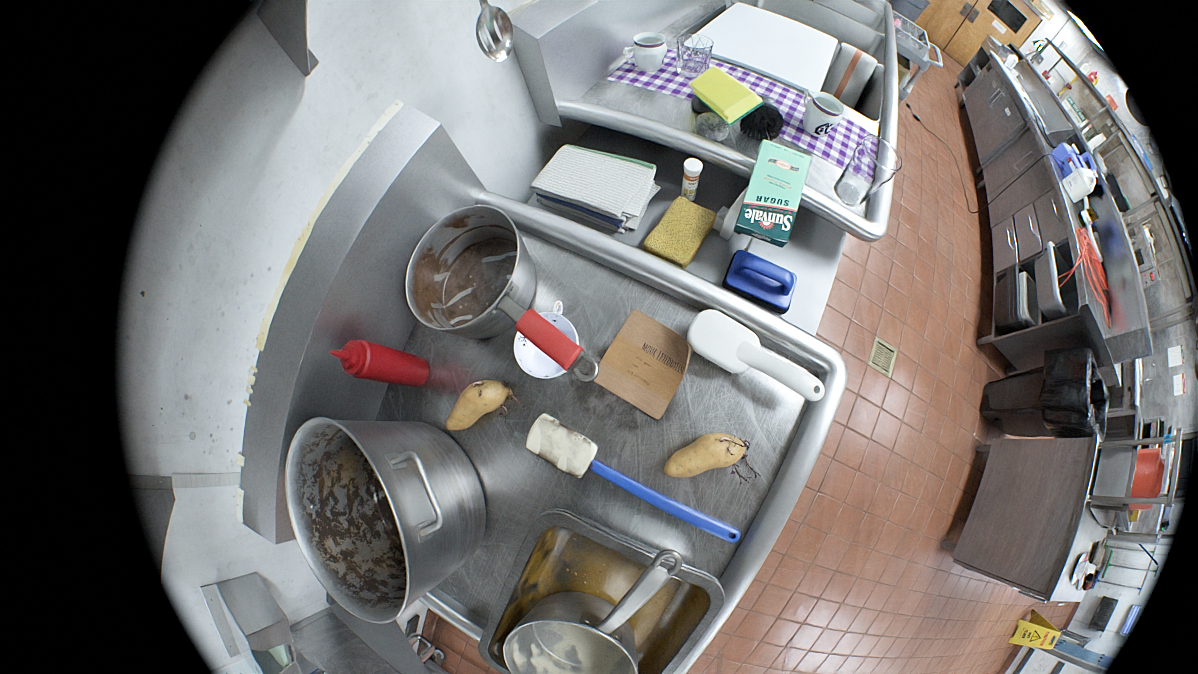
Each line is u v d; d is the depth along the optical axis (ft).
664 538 1.535
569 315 1.690
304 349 0.929
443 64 0.999
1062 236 2.419
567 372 1.648
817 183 1.853
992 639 3.595
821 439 1.509
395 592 1.041
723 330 1.512
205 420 0.435
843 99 2.857
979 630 3.719
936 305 4.845
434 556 1.004
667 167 2.150
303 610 1.024
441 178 1.326
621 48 1.896
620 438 1.606
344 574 0.922
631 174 1.875
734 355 1.496
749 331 1.515
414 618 3.046
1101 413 1.946
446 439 1.500
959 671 3.498
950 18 4.902
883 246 4.976
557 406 1.622
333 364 1.139
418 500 1.010
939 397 4.591
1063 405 2.334
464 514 1.295
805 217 2.113
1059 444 2.373
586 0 1.255
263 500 0.755
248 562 0.594
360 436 0.930
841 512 4.311
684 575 1.171
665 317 1.696
